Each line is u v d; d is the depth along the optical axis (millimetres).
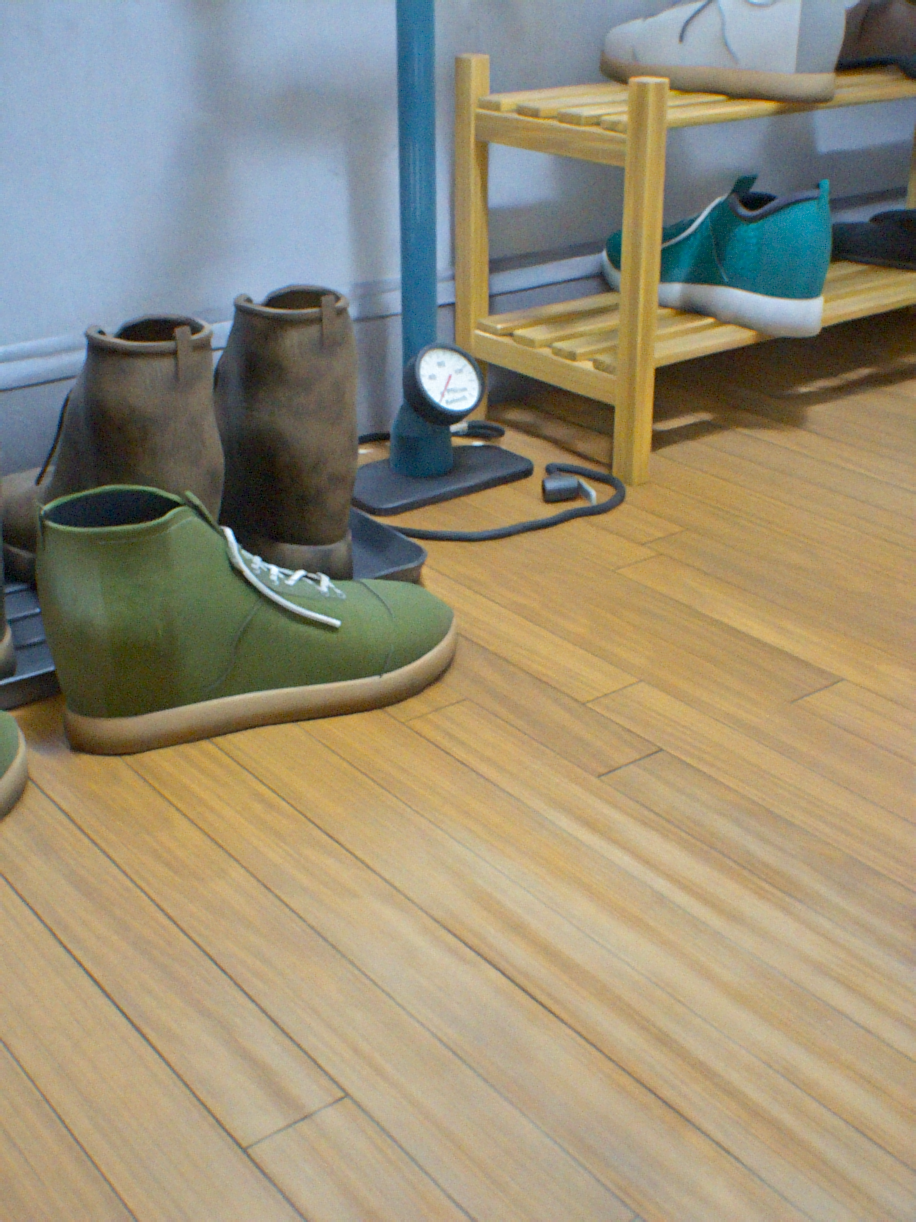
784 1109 729
